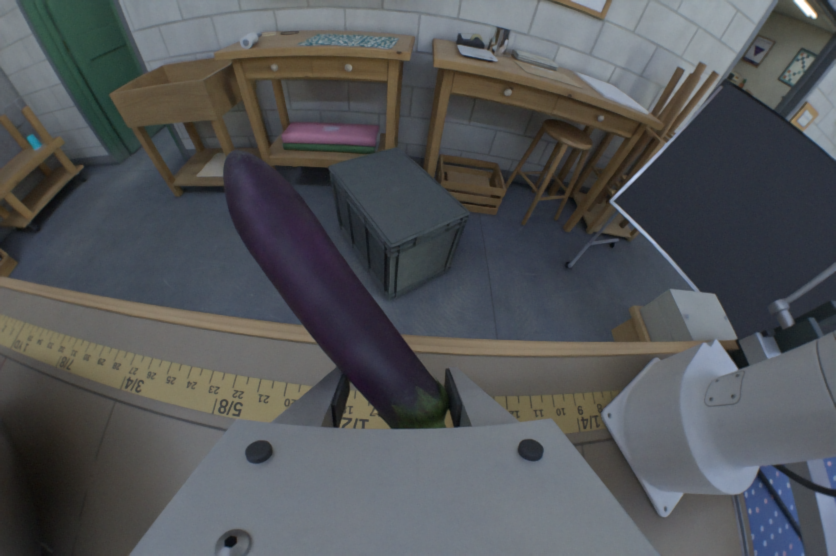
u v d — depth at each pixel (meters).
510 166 1.879
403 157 1.265
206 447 0.171
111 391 0.174
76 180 1.539
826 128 1.005
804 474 0.124
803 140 0.490
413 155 1.840
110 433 0.155
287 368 0.220
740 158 0.667
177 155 1.803
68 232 1.233
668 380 0.190
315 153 1.422
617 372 0.252
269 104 1.481
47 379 0.159
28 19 0.612
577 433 0.213
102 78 1.291
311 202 1.606
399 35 1.145
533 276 1.477
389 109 1.159
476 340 0.258
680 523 0.162
